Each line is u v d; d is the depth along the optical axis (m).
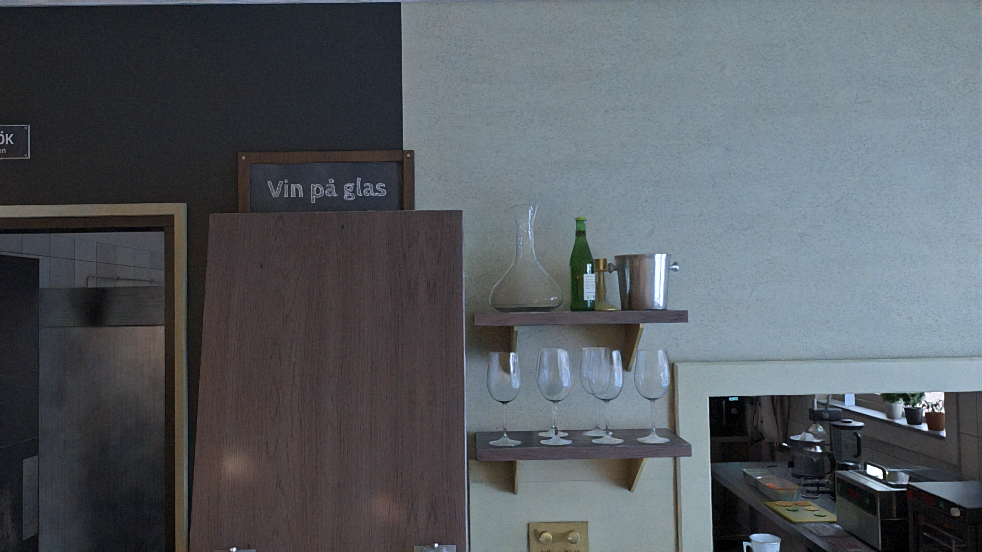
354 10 1.974
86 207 1.930
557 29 1.979
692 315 1.957
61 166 1.950
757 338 1.957
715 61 1.981
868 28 1.989
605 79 1.976
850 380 1.942
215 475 1.629
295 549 1.599
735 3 1.987
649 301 1.778
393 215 1.756
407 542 1.604
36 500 2.868
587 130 1.970
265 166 1.950
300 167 1.951
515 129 1.968
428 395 1.669
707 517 1.928
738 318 1.958
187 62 1.964
